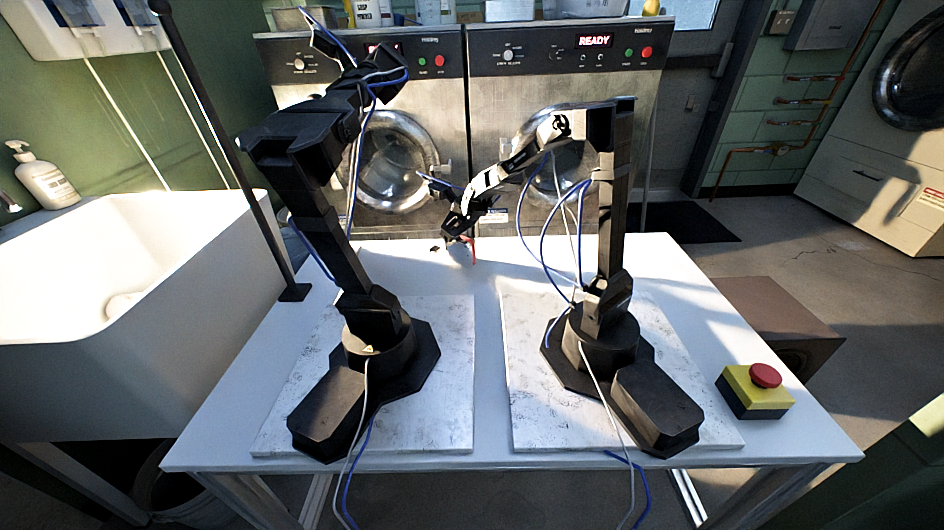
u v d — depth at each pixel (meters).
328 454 0.491
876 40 2.117
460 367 0.622
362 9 1.284
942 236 1.883
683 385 0.576
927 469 0.539
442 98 1.404
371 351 0.557
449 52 1.297
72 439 0.732
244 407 0.588
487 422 0.551
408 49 1.289
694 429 0.481
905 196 1.976
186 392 0.697
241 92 1.761
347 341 0.577
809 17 1.958
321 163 0.355
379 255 0.960
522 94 1.400
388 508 1.062
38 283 0.834
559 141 0.491
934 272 1.894
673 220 2.457
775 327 1.181
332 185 1.582
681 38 2.225
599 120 0.425
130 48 1.110
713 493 1.064
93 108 1.074
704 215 2.492
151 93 1.269
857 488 0.635
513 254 0.941
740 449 0.503
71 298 0.897
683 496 0.878
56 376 0.578
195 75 0.546
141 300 0.599
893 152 2.038
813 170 2.525
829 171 2.411
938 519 0.685
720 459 0.497
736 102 2.319
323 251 0.444
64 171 0.992
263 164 0.342
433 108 1.427
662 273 0.849
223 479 0.578
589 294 0.532
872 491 0.611
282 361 0.666
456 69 1.332
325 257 0.454
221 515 0.997
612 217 0.475
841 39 2.025
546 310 0.735
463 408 0.556
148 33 1.174
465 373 0.611
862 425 1.220
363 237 1.794
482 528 1.012
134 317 0.587
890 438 0.580
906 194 1.971
